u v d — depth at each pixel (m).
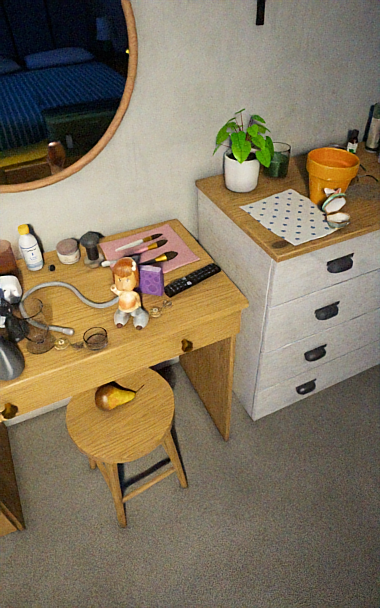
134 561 1.279
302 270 1.100
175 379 1.813
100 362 0.978
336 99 1.392
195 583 1.228
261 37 1.147
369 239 1.146
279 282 1.089
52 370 0.908
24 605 1.194
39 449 1.579
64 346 0.946
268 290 1.122
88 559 1.284
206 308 1.043
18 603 1.199
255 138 1.139
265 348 1.260
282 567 1.254
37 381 0.906
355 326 1.425
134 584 1.228
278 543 1.309
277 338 1.255
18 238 1.208
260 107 1.288
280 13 1.125
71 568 1.263
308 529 1.337
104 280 1.139
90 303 1.052
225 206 1.189
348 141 1.429
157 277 1.040
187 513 1.391
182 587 1.220
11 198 1.128
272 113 1.320
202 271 1.122
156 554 1.294
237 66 1.173
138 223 1.355
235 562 1.270
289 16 1.141
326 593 1.196
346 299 1.289
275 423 1.640
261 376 1.355
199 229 1.441
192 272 1.156
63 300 1.080
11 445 1.592
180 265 1.174
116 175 1.221
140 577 1.243
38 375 0.899
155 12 0.993
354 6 1.207
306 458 1.527
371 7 1.234
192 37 1.069
